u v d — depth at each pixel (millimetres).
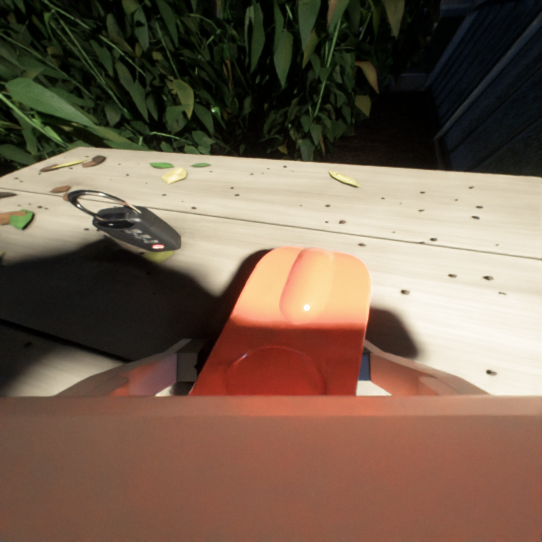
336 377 55
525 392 74
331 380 55
